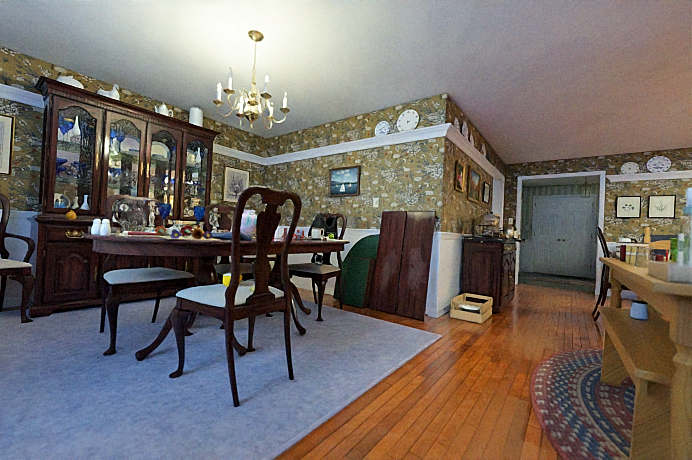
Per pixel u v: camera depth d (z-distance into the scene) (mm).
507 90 2947
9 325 2215
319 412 1334
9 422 1172
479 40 2226
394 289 3101
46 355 1760
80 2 2035
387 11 1981
